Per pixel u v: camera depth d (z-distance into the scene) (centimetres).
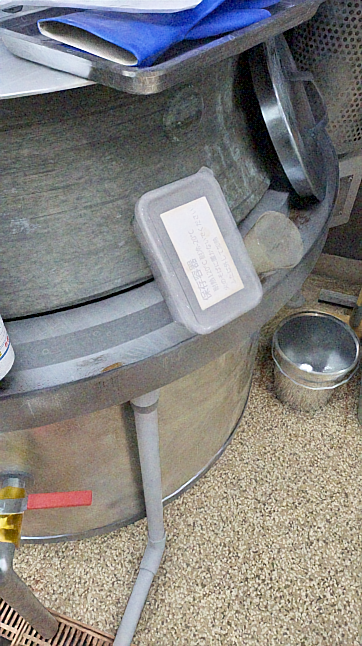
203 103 58.6
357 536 108.5
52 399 49.7
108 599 99.7
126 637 91.9
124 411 70.9
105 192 54.8
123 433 75.0
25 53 46.4
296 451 123.1
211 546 107.0
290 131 63.8
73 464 76.3
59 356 56.3
